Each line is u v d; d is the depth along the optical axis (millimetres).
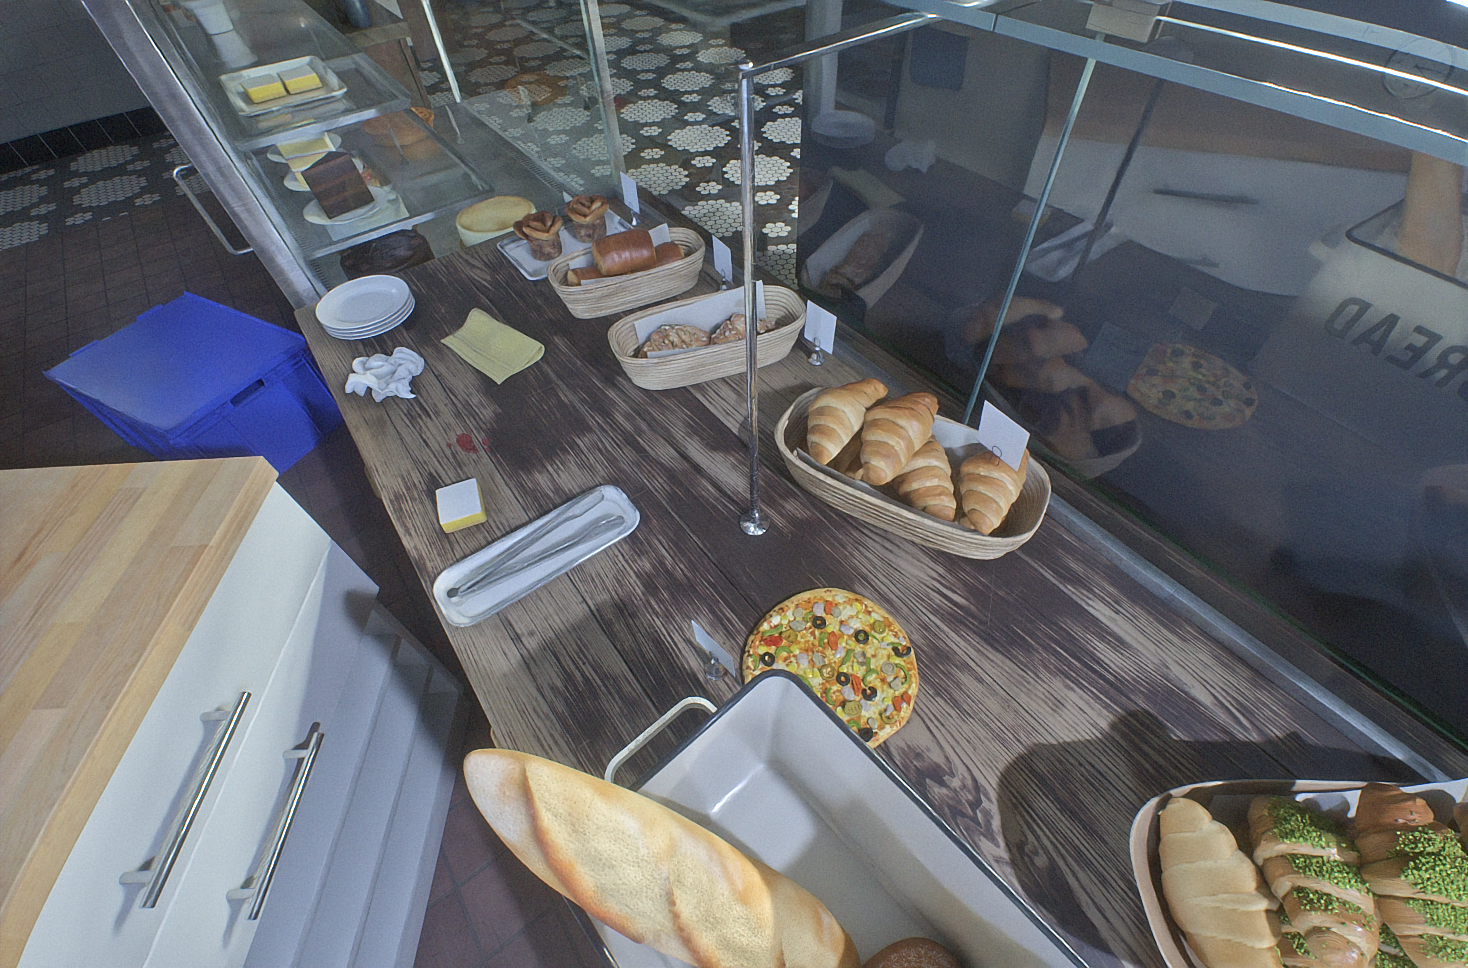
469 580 802
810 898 484
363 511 1924
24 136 3610
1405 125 315
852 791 521
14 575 701
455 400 1052
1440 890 409
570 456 961
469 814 1368
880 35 472
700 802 576
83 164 3681
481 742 1467
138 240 3067
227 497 764
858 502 812
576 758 678
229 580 759
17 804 544
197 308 2079
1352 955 420
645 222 1410
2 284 2852
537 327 1174
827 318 1003
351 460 2063
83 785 567
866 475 786
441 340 1154
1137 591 780
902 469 804
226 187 1080
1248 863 483
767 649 740
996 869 597
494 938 1223
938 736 679
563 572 816
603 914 370
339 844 1079
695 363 999
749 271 553
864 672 718
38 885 523
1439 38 487
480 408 1038
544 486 925
